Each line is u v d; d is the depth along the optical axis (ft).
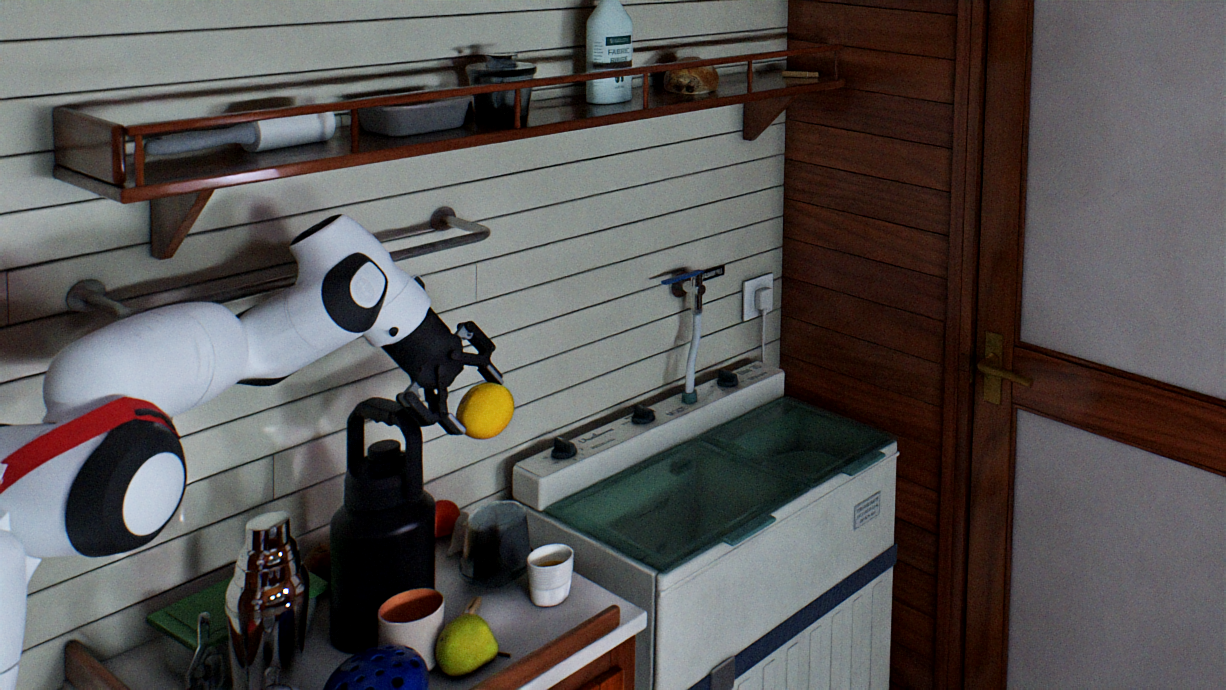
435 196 6.308
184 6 5.263
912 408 7.969
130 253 5.189
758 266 8.393
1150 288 6.913
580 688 5.448
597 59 6.635
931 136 7.723
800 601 6.895
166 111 5.244
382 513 5.301
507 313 6.740
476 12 6.404
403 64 6.097
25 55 4.827
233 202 5.500
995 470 7.610
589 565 6.313
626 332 7.463
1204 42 6.613
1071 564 7.363
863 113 8.049
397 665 4.913
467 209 6.469
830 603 7.112
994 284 7.517
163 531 5.413
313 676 5.172
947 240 7.703
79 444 3.559
